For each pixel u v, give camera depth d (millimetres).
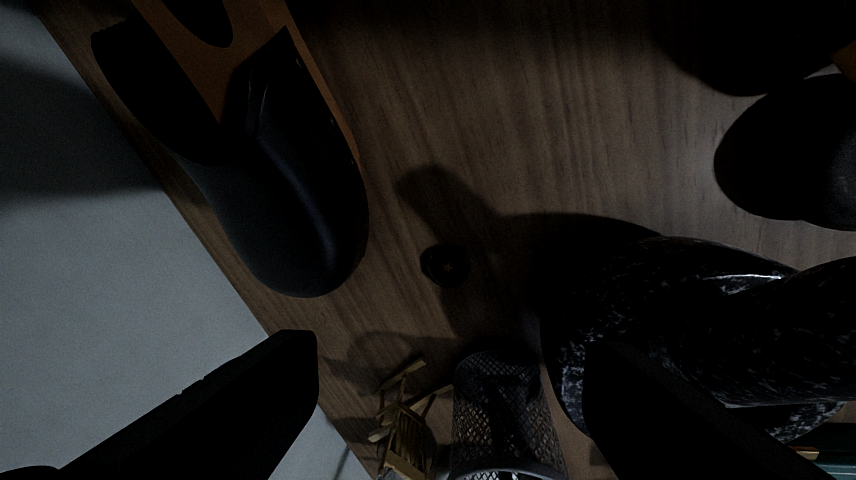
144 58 114
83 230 181
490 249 197
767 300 77
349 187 159
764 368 80
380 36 154
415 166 181
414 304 228
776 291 76
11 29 176
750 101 141
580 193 172
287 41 112
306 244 155
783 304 72
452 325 231
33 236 161
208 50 119
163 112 127
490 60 151
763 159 150
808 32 119
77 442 155
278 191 129
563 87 151
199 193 215
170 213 233
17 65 174
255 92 99
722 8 129
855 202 128
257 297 252
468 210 188
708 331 96
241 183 125
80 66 187
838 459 196
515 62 149
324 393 295
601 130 156
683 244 134
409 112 168
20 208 159
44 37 189
